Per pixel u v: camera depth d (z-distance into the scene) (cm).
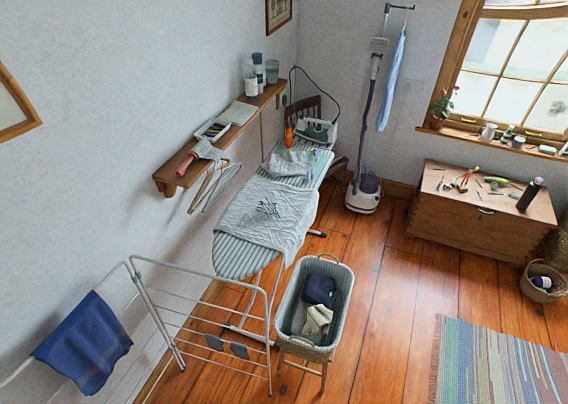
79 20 90.8
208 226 195.2
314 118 210.5
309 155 204.7
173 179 134.6
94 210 113.3
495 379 194.7
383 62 239.3
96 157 108.2
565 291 225.4
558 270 252.5
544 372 199.1
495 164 257.3
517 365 200.9
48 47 85.4
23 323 99.3
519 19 205.8
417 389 190.6
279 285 238.3
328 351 142.6
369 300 231.6
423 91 242.2
